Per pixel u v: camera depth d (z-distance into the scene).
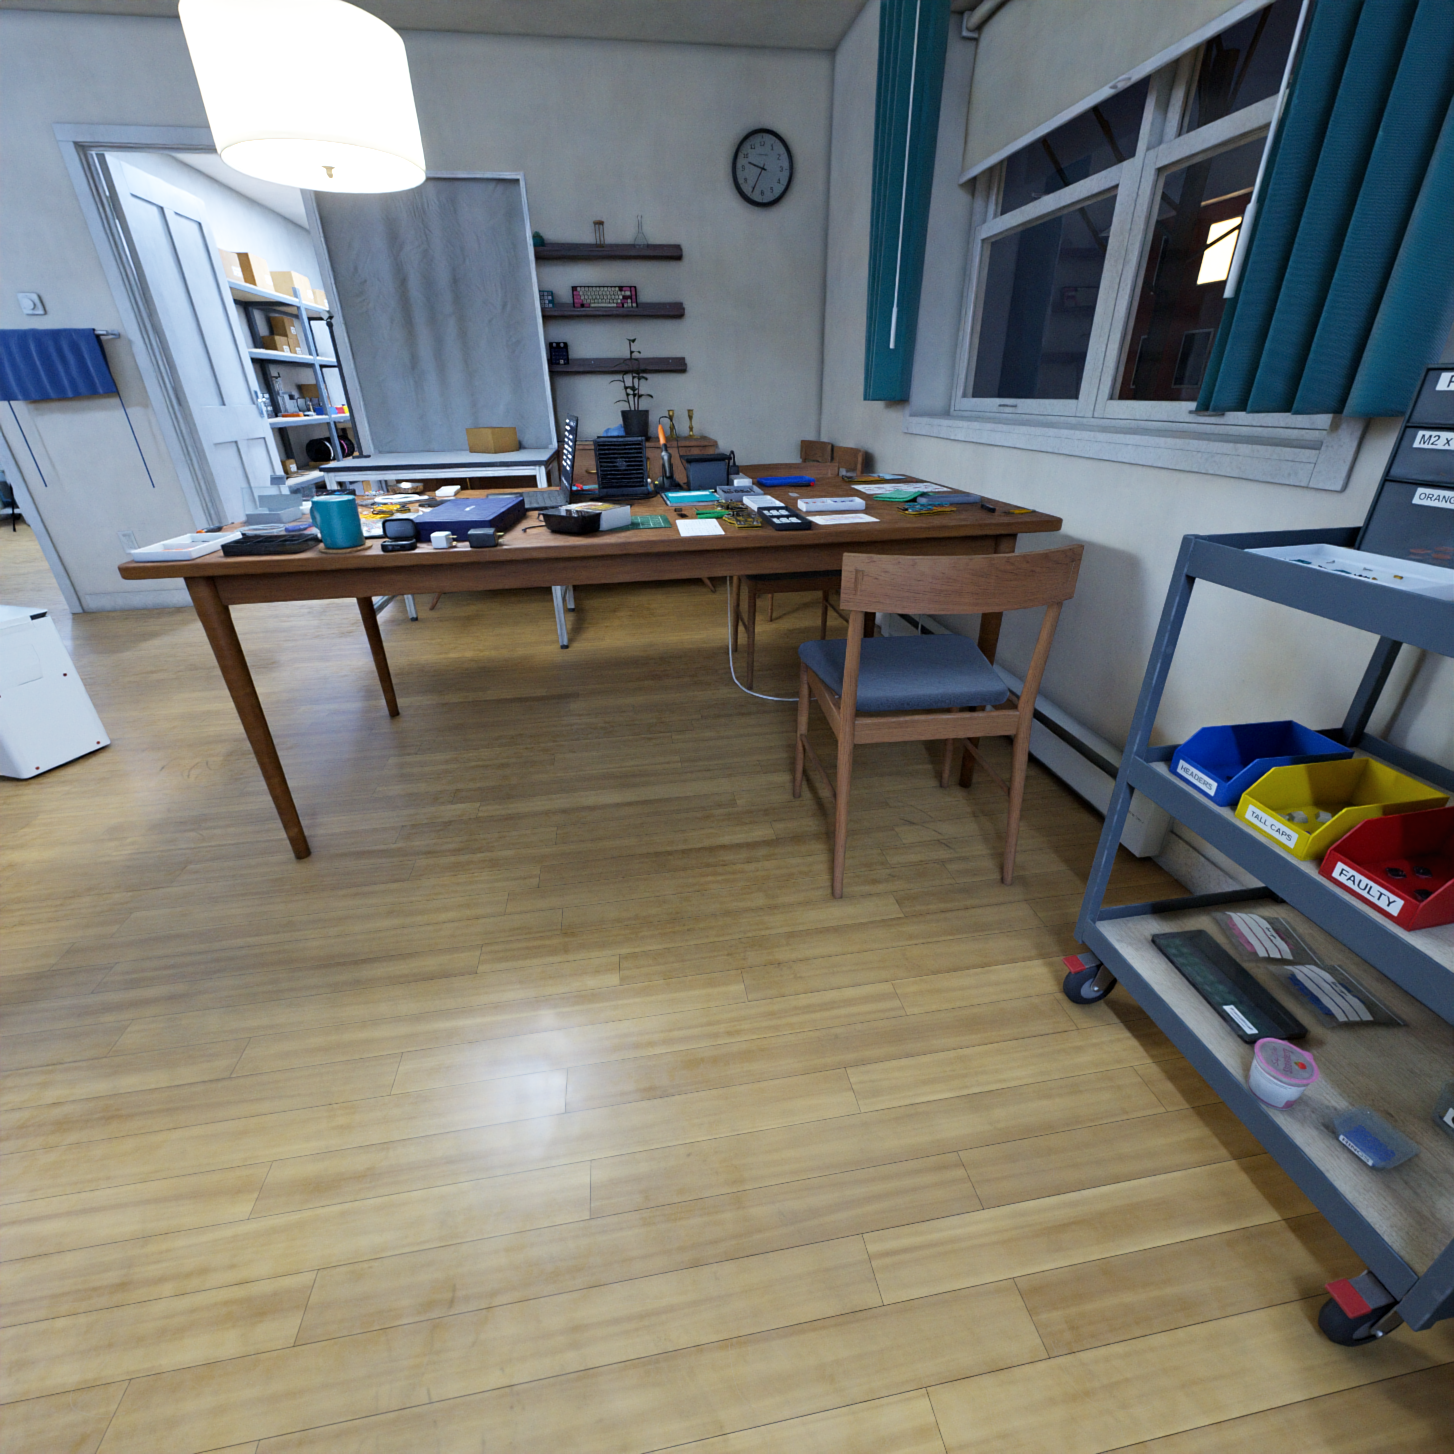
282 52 1.270
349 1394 0.790
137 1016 1.280
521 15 2.862
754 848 1.714
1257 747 1.068
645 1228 0.941
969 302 2.560
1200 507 1.433
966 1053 1.178
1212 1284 0.871
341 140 1.349
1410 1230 0.783
